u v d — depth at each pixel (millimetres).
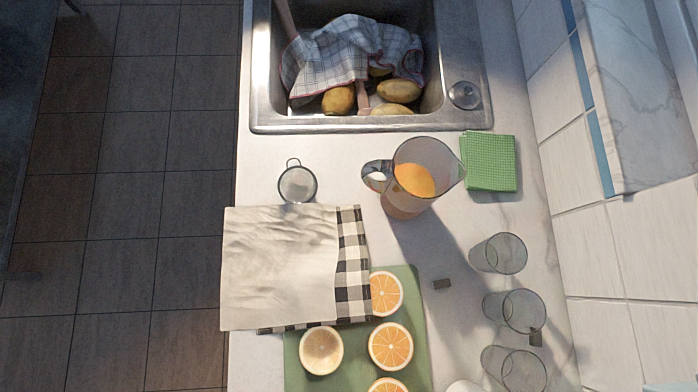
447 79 778
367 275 624
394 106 875
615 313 549
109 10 1833
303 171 692
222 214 1595
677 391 107
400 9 949
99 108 1696
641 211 497
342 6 931
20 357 1417
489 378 633
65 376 1407
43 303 1470
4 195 1376
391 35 921
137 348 1444
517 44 812
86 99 1705
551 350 649
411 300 651
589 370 611
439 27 811
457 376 631
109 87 1725
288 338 625
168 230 1567
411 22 972
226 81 1761
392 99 917
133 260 1529
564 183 663
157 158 1647
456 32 810
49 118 1672
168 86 1740
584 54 582
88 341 1442
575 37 621
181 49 1795
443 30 810
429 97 866
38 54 1533
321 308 608
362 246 665
